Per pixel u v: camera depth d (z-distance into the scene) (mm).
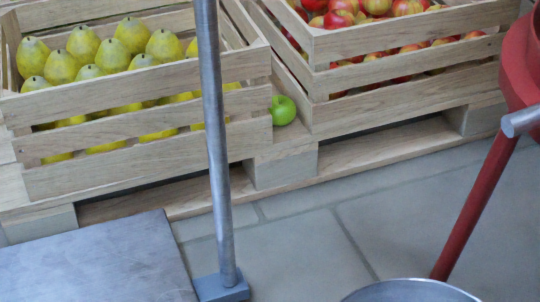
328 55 1330
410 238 1400
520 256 1351
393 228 1424
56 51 1354
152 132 1294
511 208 1462
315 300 1280
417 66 1435
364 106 1446
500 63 805
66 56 1344
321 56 1325
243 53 1258
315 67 1347
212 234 1423
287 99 1453
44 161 1281
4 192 1316
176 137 1321
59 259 1262
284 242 1400
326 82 1368
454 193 1504
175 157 1348
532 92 736
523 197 1488
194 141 1341
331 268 1342
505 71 771
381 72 1407
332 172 1536
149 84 1229
